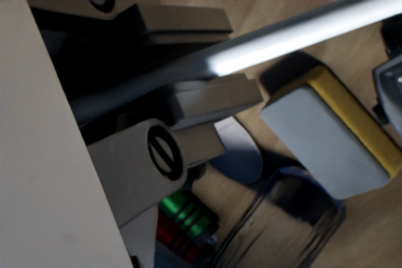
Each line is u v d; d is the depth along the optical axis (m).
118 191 0.095
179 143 0.113
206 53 0.126
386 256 0.633
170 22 0.121
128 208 0.095
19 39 0.077
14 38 0.076
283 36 0.121
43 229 0.068
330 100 0.521
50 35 0.112
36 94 0.076
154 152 0.107
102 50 0.116
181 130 0.127
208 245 0.851
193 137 0.129
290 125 0.558
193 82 0.122
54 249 0.068
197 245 0.801
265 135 0.644
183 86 0.118
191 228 0.794
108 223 0.079
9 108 0.070
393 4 0.115
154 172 0.104
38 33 0.082
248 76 0.605
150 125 0.108
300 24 0.120
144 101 0.117
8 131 0.069
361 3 0.117
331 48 0.516
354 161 0.531
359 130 0.522
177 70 0.127
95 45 0.115
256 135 0.654
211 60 0.125
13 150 0.068
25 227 0.065
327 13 0.118
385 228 0.608
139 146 0.103
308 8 0.506
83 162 0.079
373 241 0.632
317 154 0.557
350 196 0.564
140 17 0.113
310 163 0.571
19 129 0.070
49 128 0.076
